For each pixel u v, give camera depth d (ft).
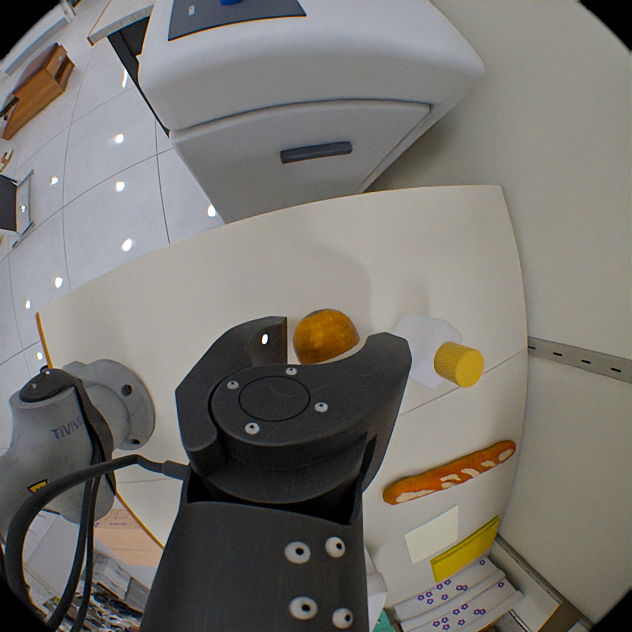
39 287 2.503
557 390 0.859
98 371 0.627
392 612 1.252
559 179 0.589
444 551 1.140
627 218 0.348
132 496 0.734
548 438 0.915
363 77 0.535
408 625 0.912
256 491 0.200
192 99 0.457
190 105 0.478
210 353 0.345
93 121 2.294
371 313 0.824
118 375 0.651
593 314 0.616
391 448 0.904
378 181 2.037
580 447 0.682
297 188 1.471
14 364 2.422
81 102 2.079
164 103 0.424
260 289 0.753
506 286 0.929
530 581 0.730
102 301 0.655
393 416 0.360
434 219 0.830
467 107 0.840
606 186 0.389
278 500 0.194
